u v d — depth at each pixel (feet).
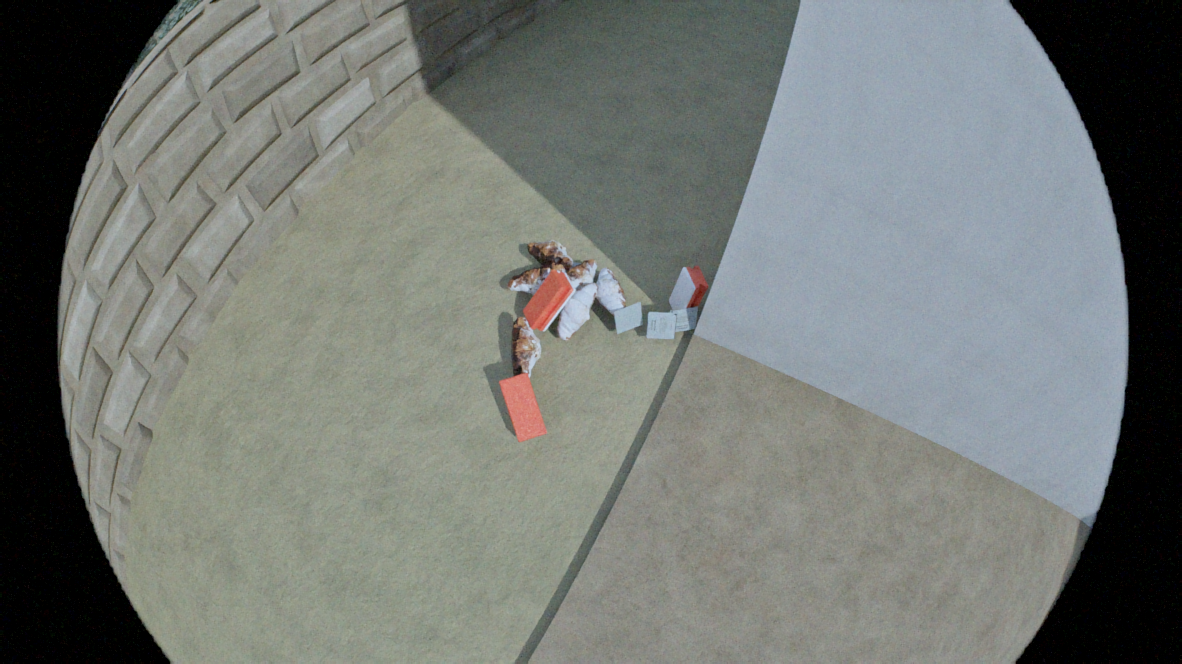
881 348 3.033
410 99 6.041
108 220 2.128
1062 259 1.478
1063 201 1.239
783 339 3.550
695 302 3.955
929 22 1.163
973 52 1.112
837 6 1.398
